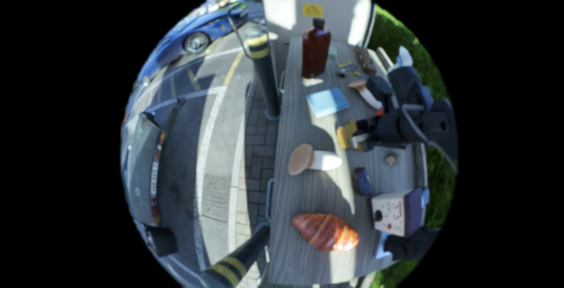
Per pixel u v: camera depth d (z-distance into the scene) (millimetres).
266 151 1243
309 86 401
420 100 106
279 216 302
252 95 1429
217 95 1466
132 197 427
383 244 247
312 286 849
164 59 1522
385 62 431
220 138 1297
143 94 1995
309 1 361
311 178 324
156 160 948
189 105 1465
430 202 617
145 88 2114
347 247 242
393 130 178
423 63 512
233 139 1287
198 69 1707
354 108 376
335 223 246
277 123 1317
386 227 210
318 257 267
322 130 358
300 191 317
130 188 425
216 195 1143
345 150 340
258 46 586
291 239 285
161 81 1868
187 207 1099
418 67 683
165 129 1291
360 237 275
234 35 2005
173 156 1266
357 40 584
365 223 285
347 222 290
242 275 329
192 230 1027
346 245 235
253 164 1214
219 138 1298
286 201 311
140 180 649
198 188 1157
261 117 1343
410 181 305
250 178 1185
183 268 817
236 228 1054
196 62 1803
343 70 383
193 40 1513
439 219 370
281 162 337
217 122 1353
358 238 256
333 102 352
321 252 271
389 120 186
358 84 340
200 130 1339
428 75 510
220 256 958
